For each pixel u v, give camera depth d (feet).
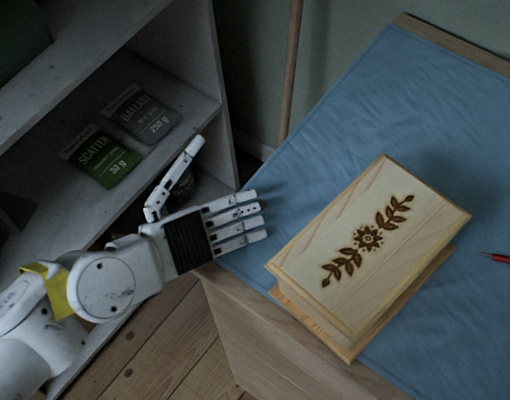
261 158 6.302
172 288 5.724
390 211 2.635
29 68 3.337
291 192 3.109
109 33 3.434
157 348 5.456
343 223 2.615
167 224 2.671
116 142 4.592
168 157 4.584
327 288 2.477
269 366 3.688
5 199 4.467
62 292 2.327
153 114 4.658
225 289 2.880
